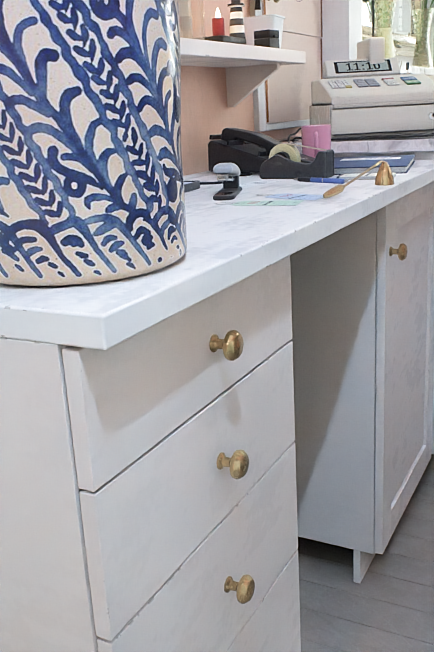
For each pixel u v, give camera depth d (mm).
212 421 820
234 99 1893
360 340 1488
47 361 612
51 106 613
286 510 1052
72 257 652
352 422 1548
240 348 794
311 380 1566
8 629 740
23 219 644
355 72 2161
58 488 649
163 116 674
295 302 1533
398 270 1550
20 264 658
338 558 1747
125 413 664
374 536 1608
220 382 830
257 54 1634
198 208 1154
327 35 2416
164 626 762
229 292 831
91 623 679
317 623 1532
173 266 736
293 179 1474
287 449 1040
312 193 1266
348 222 1099
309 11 2304
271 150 1547
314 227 972
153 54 647
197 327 771
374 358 1485
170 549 760
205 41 1425
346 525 1625
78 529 651
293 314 1543
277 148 1539
